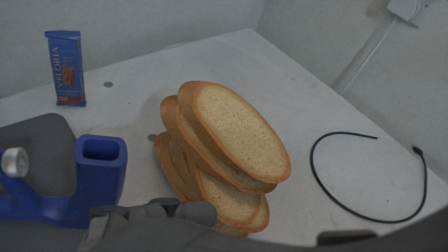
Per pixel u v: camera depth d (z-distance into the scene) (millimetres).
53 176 354
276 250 66
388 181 469
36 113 410
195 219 154
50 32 348
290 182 429
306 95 561
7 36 456
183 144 315
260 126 313
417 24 572
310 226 391
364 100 730
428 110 630
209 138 292
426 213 444
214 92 332
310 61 794
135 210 141
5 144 364
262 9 831
